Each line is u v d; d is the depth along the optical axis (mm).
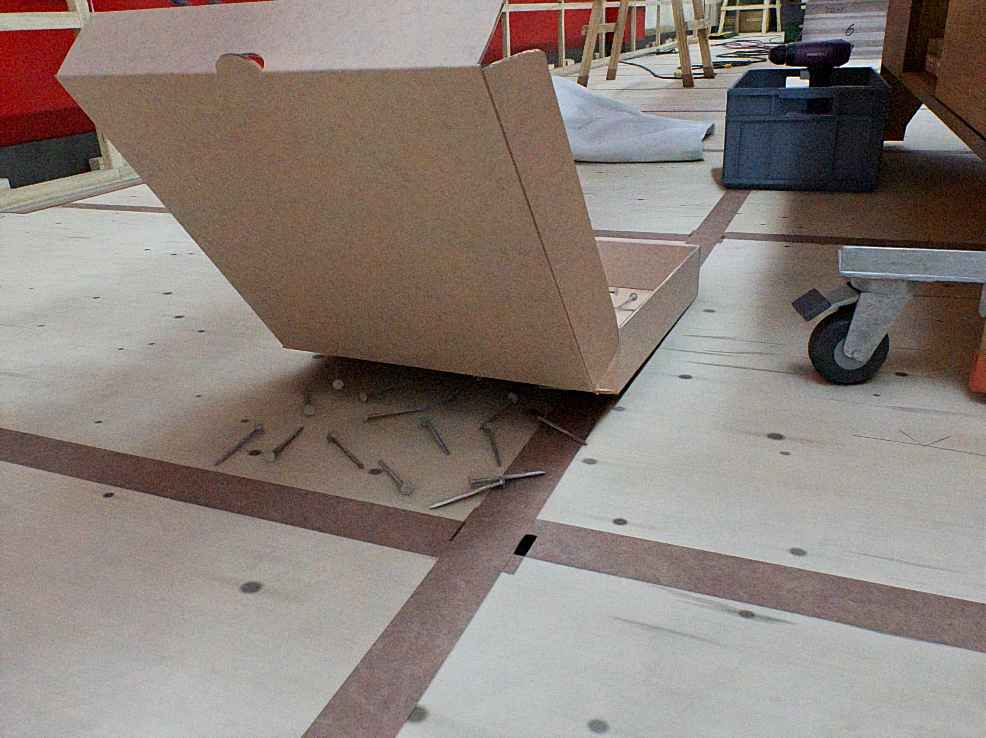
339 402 841
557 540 603
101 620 545
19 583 586
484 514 638
